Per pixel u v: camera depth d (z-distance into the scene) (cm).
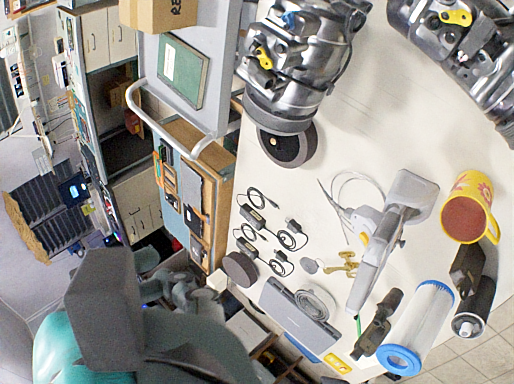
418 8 24.4
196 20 69.0
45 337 6.9
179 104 93.0
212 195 100.1
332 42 39.7
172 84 86.5
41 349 6.6
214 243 120.4
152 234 437.9
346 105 57.9
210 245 120.6
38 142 230.9
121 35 174.0
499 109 25.2
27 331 307.7
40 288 321.1
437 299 55.6
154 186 292.5
